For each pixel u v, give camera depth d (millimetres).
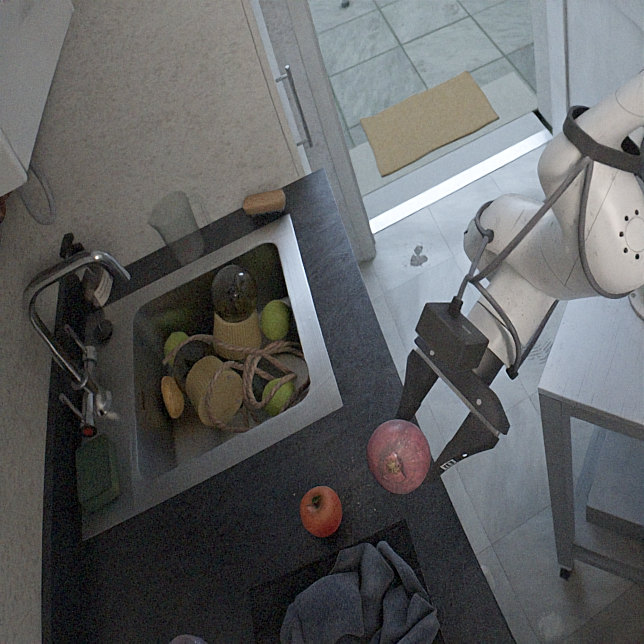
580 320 956
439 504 755
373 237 2288
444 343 583
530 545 1492
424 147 2681
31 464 658
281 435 823
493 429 619
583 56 2108
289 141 1190
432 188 2503
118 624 600
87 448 749
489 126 2769
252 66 1073
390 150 2683
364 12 3608
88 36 861
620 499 1281
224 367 954
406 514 744
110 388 863
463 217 2386
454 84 3004
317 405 862
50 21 648
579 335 936
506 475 1643
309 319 978
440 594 667
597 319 955
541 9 2464
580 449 1690
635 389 862
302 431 831
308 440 821
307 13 1705
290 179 1227
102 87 910
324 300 1009
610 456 1359
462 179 2533
